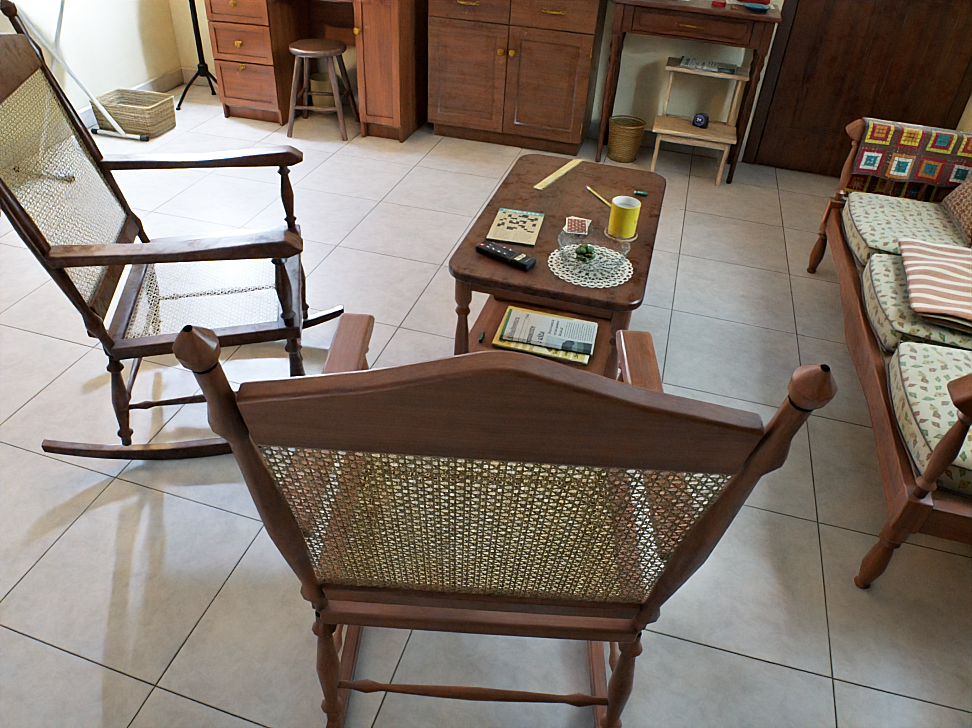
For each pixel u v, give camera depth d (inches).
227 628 58.19
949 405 60.80
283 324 66.01
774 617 61.20
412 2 135.42
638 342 50.03
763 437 24.85
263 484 29.43
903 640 59.65
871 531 69.34
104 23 145.88
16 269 101.63
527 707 54.08
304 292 86.80
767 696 55.36
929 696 55.56
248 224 115.38
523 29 131.51
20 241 108.30
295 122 154.55
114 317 67.12
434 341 91.71
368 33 134.54
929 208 94.81
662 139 134.22
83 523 65.93
